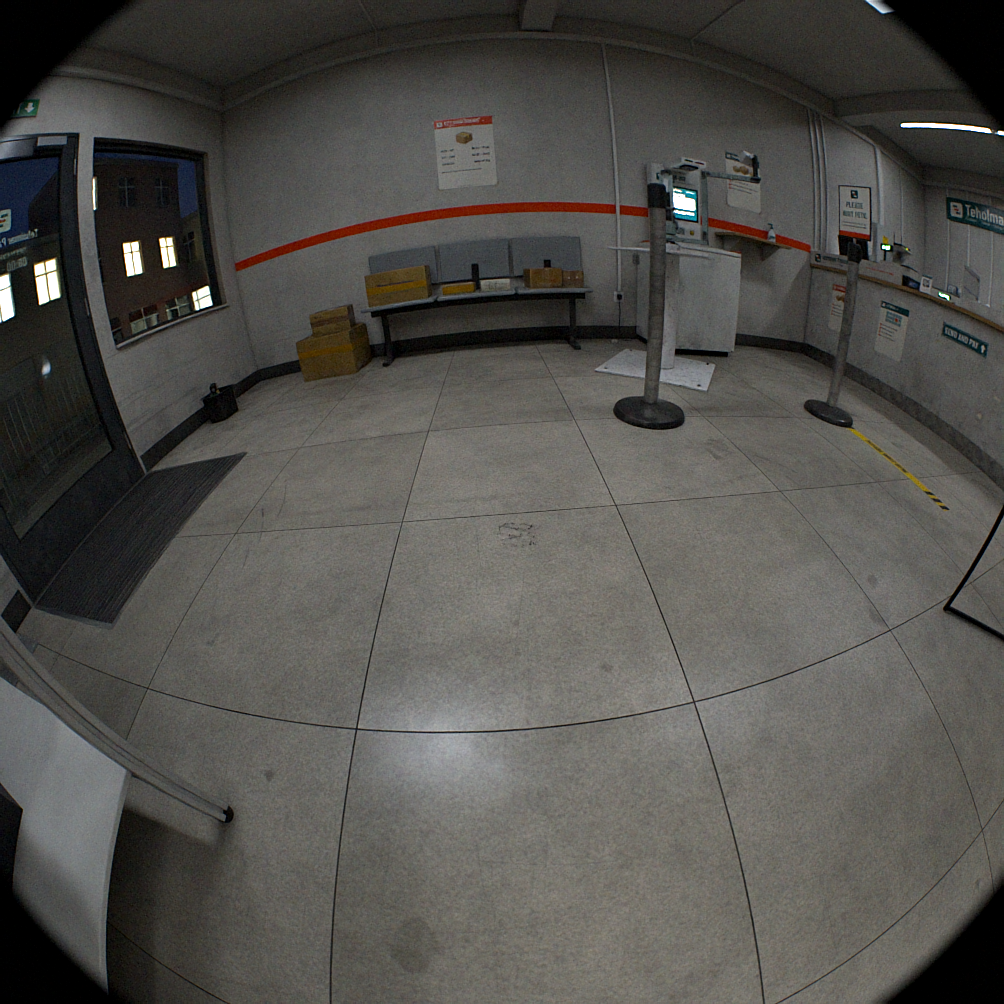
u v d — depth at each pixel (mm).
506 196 2220
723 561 847
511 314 2757
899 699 433
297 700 620
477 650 718
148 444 1621
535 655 700
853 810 312
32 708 254
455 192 2185
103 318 1118
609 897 330
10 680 419
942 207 1255
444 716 604
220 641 725
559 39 1372
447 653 715
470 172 2096
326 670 681
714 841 366
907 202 1596
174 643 705
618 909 311
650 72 1504
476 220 2322
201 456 1661
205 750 498
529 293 2306
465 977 235
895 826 240
